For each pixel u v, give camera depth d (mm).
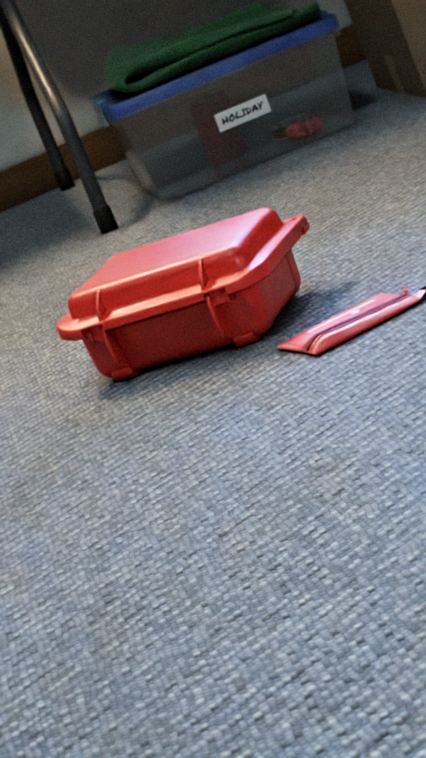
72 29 3671
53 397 2164
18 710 1349
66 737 1274
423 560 1325
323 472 1578
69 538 1670
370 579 1330
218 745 1176
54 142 3625
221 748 1170
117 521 1664
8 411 2184
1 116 3683
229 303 2027
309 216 2554
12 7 3112
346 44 3760
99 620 1456
